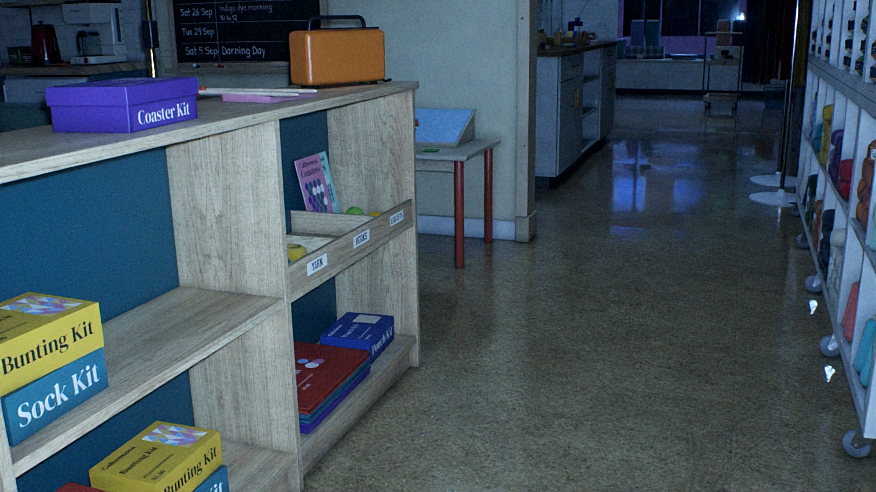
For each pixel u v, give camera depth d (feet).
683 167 20.177
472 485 6.499
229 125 5.069
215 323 5.489
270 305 5.827
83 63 14.078
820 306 10.349
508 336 9.568
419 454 6.984
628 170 19.867
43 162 3.696
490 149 13.204
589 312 10.302
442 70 13.415
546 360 8.875
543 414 7.658
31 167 3.633
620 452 6.951
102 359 4.473
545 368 8.671
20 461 3.755
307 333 8.326
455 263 12.279
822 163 11.084
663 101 36.324
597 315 10.193
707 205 16.055
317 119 8.172
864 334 7.184
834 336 8.690
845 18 9.822
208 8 14.576
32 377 3.998
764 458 6.790
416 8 13.295
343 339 7.939
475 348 9.234
